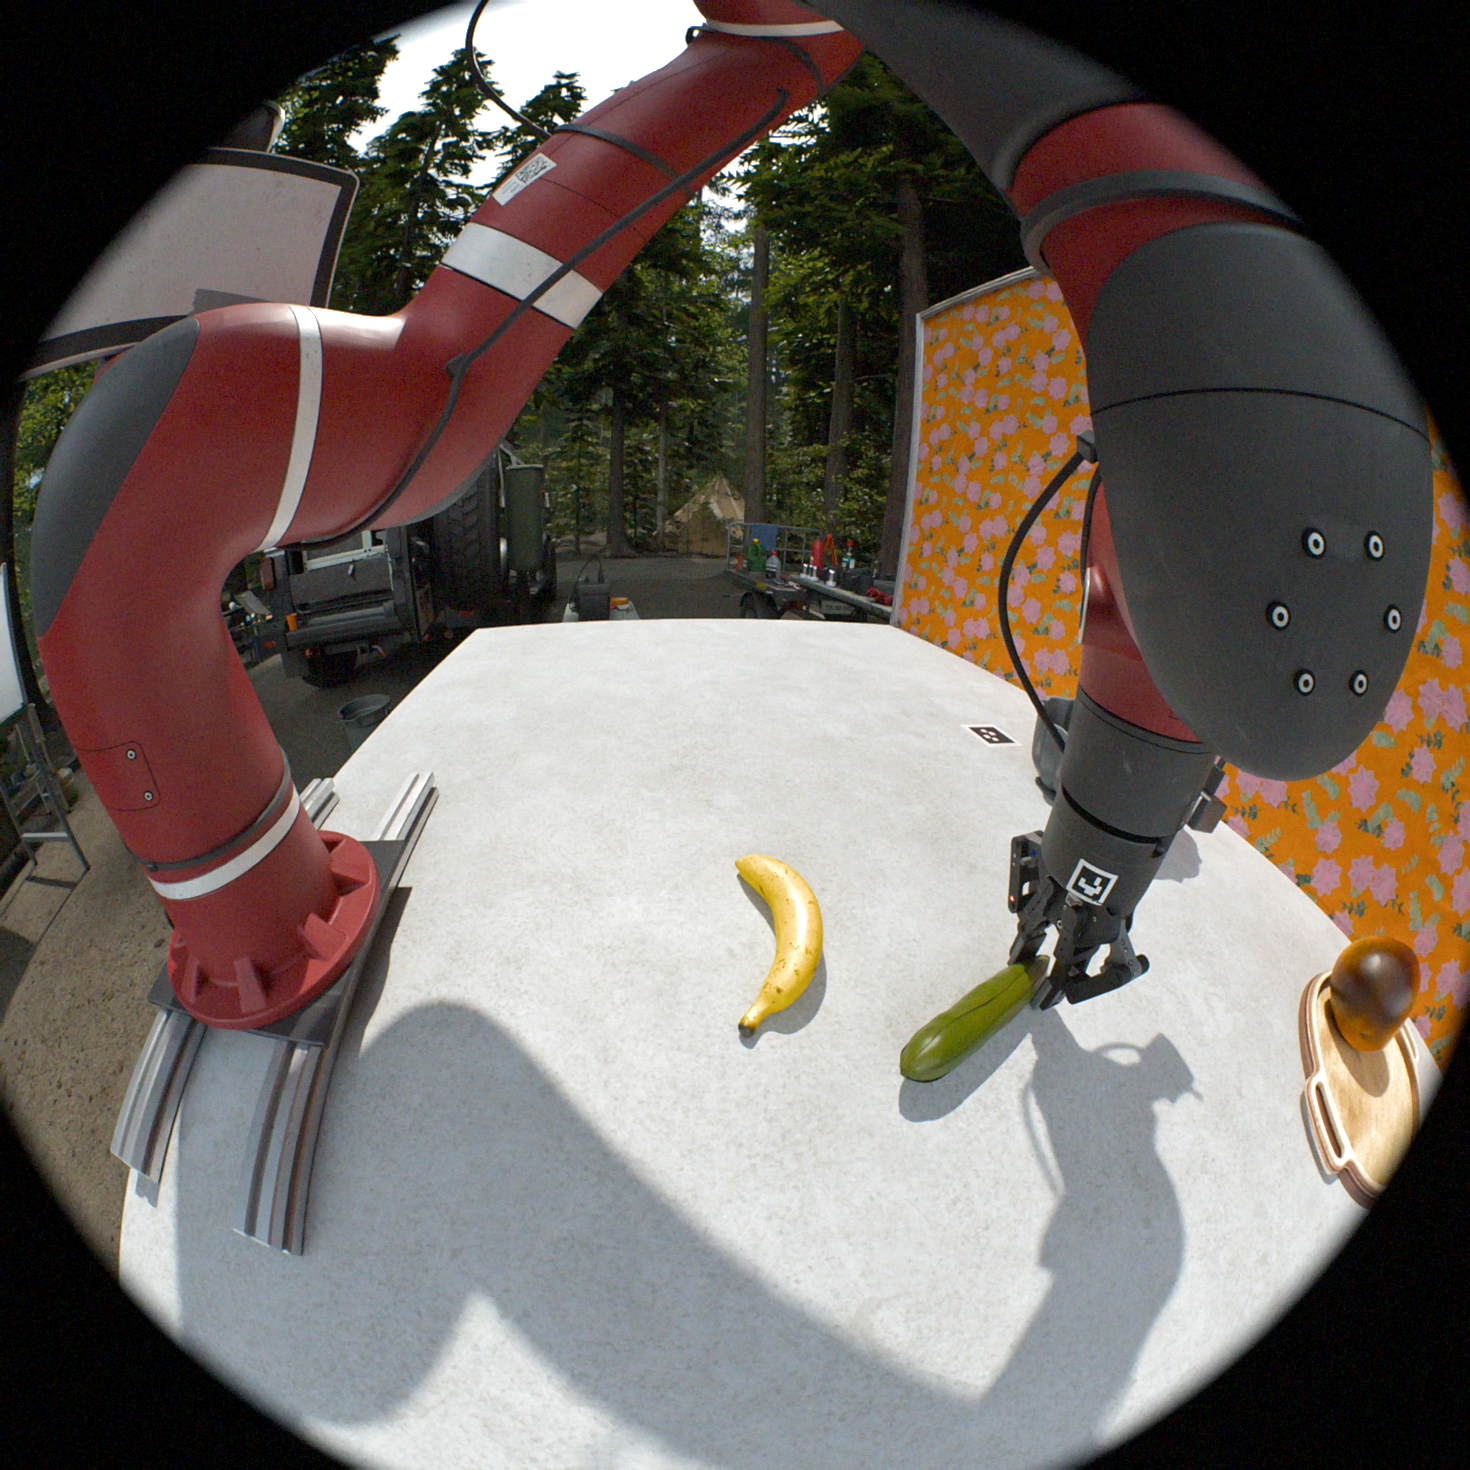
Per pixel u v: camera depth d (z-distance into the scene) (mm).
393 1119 175
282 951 200
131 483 55
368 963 268
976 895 371
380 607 2282
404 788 422
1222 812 184
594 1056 240
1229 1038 182
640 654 966
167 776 126
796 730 661
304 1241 86
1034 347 637
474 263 135
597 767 543
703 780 529
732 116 87
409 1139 168
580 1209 156
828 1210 161
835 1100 219
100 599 65
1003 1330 77
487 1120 191
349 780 479
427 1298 90
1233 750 56
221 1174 89
